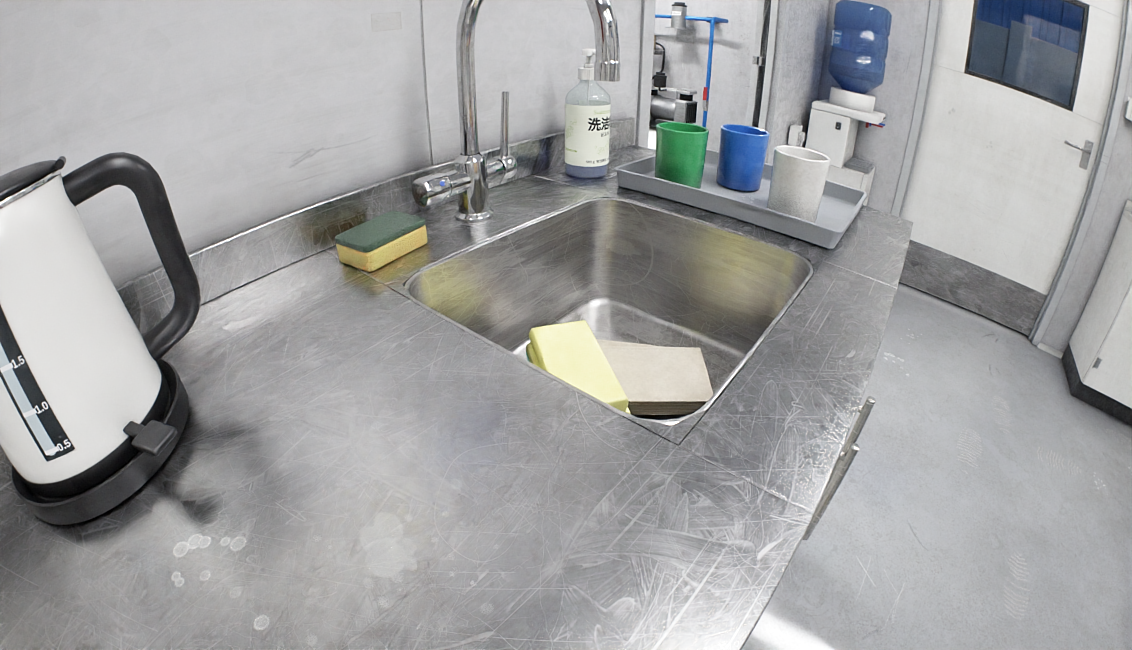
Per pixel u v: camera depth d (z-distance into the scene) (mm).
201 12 357
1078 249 1563
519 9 681
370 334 424
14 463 198
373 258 518
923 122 1918
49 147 286
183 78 375
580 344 589
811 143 2050
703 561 247
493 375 380
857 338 426
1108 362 1335
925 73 1782
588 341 593
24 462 197
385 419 337
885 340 1916
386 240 526
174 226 294
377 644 203
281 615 208
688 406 571
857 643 889
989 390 1612
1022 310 1924
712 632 212
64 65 266
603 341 688
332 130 543
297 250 547
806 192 623
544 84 790
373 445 315
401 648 202
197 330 426
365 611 217
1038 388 1601
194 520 248
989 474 1257
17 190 169
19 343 180
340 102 535
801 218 646
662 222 694
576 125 758
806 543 1141
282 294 485
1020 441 1360
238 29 398
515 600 229
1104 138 1292
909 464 1335
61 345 207
